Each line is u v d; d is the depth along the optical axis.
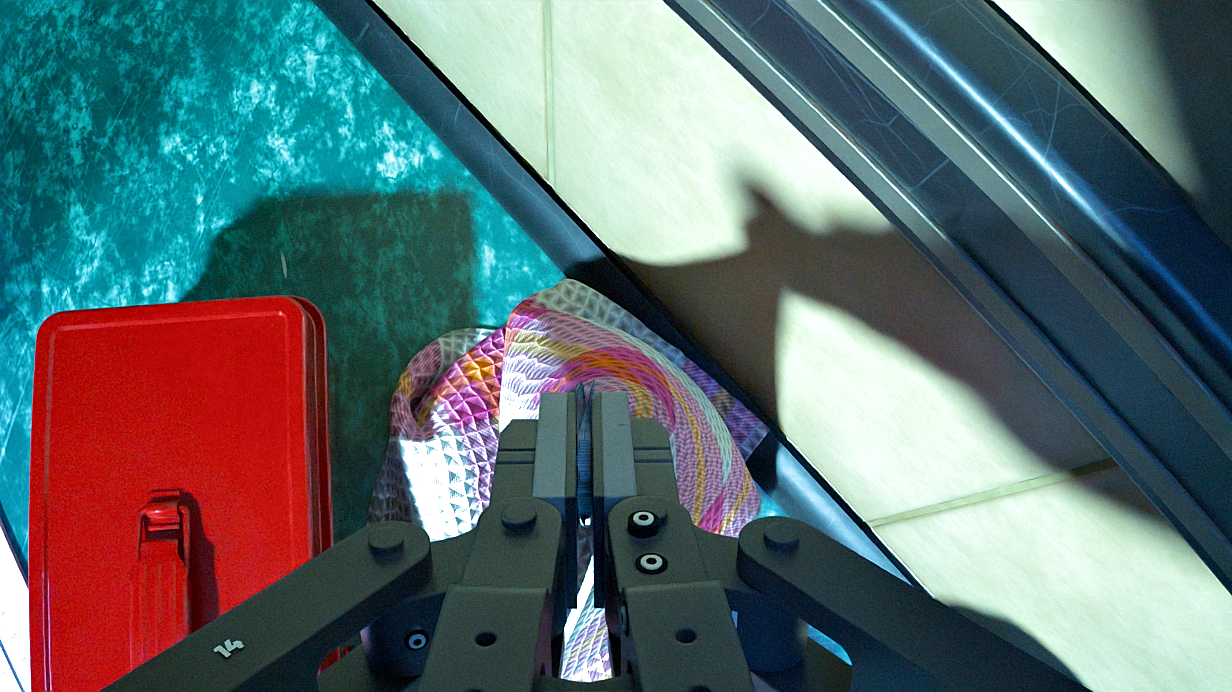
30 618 0.250
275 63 0.382
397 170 0.372
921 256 0.183
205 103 0.375
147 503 0.262
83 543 0.259
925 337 0.203
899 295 0.200
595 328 0.281
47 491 0.261
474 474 0.314
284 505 0.271
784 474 0.336
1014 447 0.203
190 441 0.272
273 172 0.368
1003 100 0.116
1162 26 0.102
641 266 0.334
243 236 0.360
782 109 0.156
